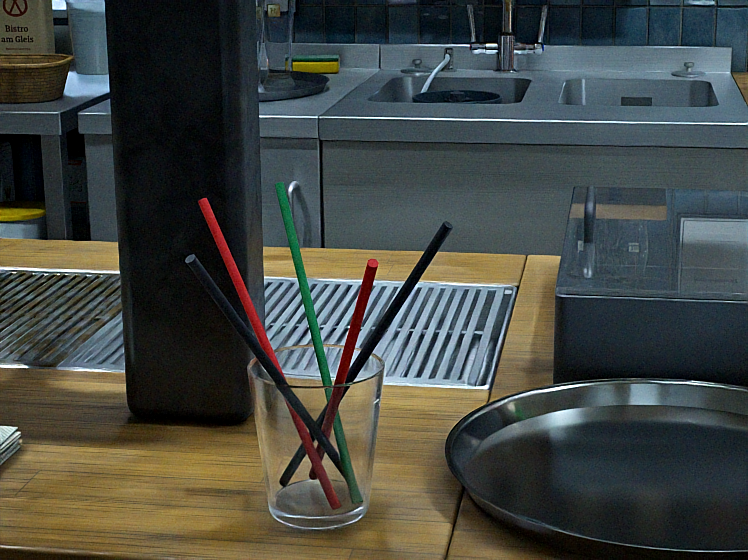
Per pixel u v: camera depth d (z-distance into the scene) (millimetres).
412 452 965
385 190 2493
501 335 1211
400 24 3052
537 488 899
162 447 978
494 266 1424
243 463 950
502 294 1331
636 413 1023
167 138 966
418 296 1327
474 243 2491
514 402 1012
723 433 985
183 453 968
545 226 2463
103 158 2567
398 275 1395
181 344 1002
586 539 801
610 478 913
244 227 981
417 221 2498
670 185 2411
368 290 755
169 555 822
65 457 963
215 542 837
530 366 1133
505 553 820
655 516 858
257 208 1011
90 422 1025
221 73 949
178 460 956
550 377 1107
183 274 989
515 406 1011
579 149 2421
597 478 913
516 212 2465
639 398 1041
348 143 2482
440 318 1267
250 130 984
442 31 3041
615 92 2893
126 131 969
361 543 834
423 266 801
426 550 825
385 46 3053
